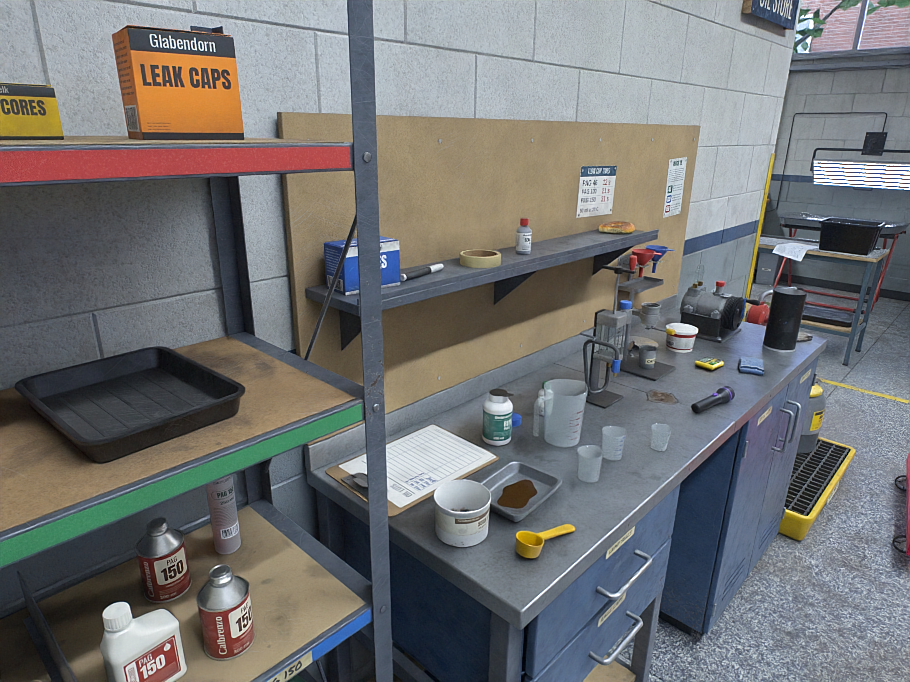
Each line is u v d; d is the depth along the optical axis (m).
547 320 1.821
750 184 2.912
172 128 0.653
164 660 0.793
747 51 2.504
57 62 0.820
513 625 0.936
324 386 0.870
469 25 1.348
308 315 1.183
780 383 1.786
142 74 0.623
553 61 1.594
